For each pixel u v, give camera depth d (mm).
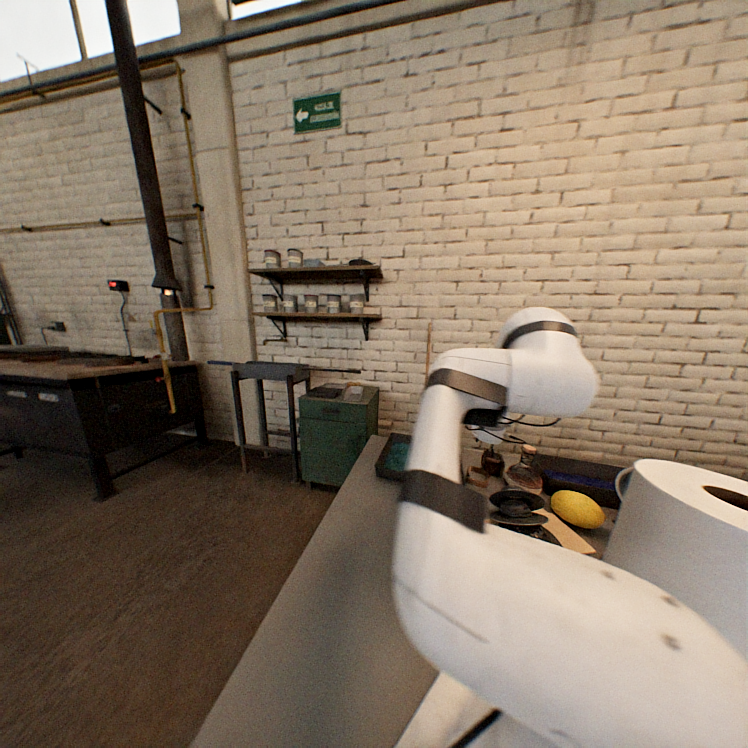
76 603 775
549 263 1217
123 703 572
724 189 1021
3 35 1590
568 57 1024
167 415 1438
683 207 1061
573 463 607
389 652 260
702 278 1109
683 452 1291
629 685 80
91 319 1944
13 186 1785
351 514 458
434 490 139
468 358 225
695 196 1048
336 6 1140
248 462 1512
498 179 1177
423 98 1159
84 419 1144
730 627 168
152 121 1460
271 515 1175
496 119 1121
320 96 1240
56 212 1761
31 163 1705
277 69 1257
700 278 1110
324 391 1351
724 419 1220
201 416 1787
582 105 1050
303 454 1288
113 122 1507
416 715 208
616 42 984
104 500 1232
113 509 1179
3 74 1658
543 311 248
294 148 1329
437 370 225
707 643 85
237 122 1363
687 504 185
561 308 1252
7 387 1181
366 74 1182
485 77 1095
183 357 1627
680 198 1060
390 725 211
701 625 91
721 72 946
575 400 190
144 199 1369
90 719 547
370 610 299
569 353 203
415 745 193
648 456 1333
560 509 447
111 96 1471
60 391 1105
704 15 921
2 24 1574
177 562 922
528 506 450
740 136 978
